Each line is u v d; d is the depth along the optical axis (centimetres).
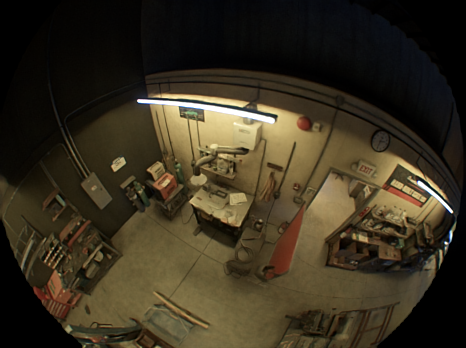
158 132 335.1
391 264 131.6
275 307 177.8
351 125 136.1
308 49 320.7
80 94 135.0
